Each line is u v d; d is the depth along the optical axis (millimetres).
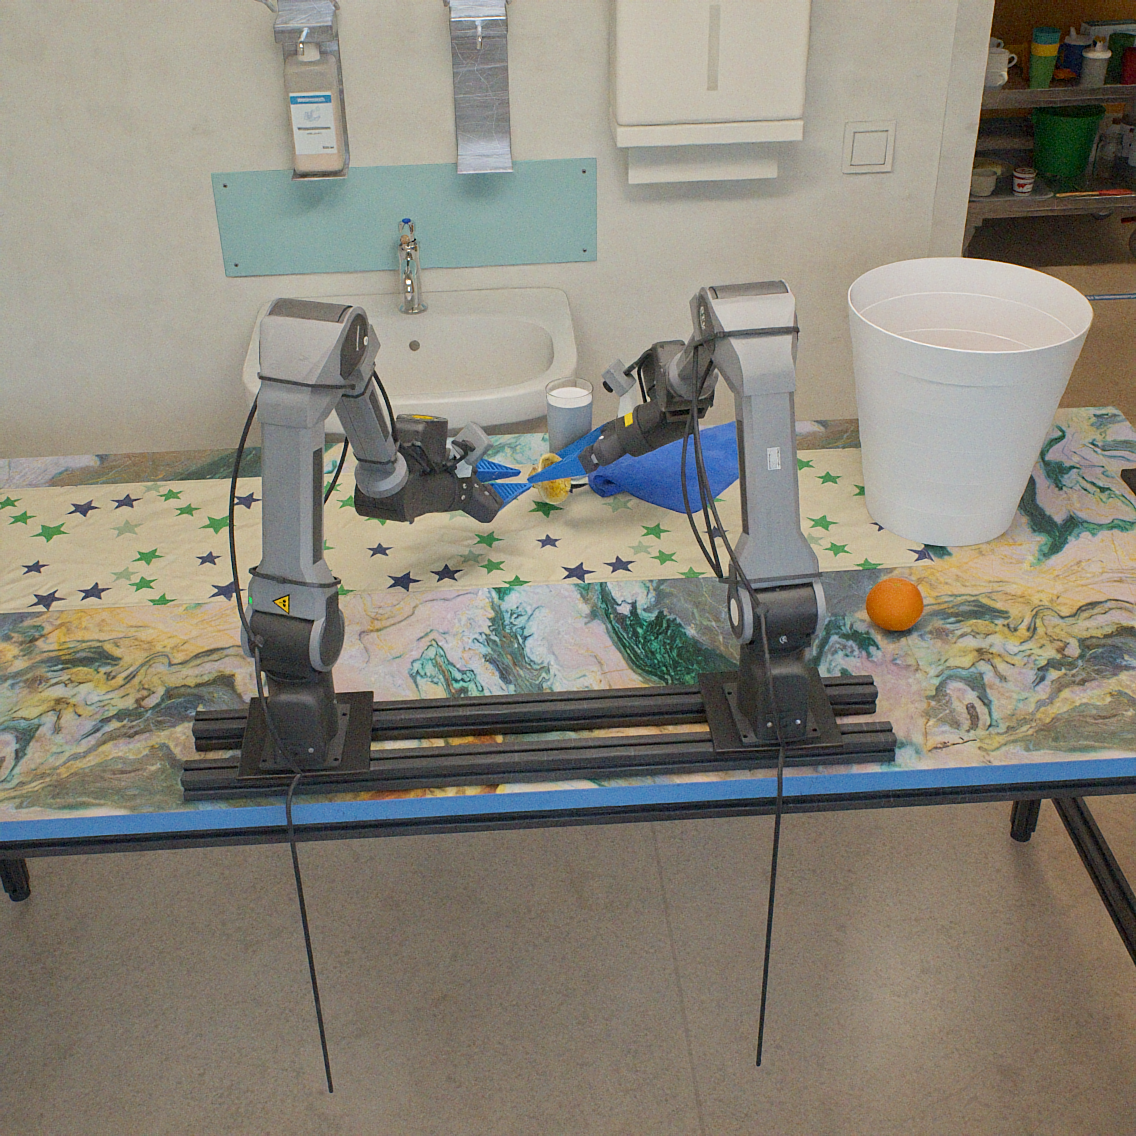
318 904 2439
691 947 2344
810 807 1518
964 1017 2218
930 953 2324
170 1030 2230
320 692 1434
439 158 2325
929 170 2381
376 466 1556
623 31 2121
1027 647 1652
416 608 1742
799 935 2361
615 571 1797
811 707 1514
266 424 1349
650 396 1783
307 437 1345
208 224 2360
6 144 2275
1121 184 4644
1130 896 2123
